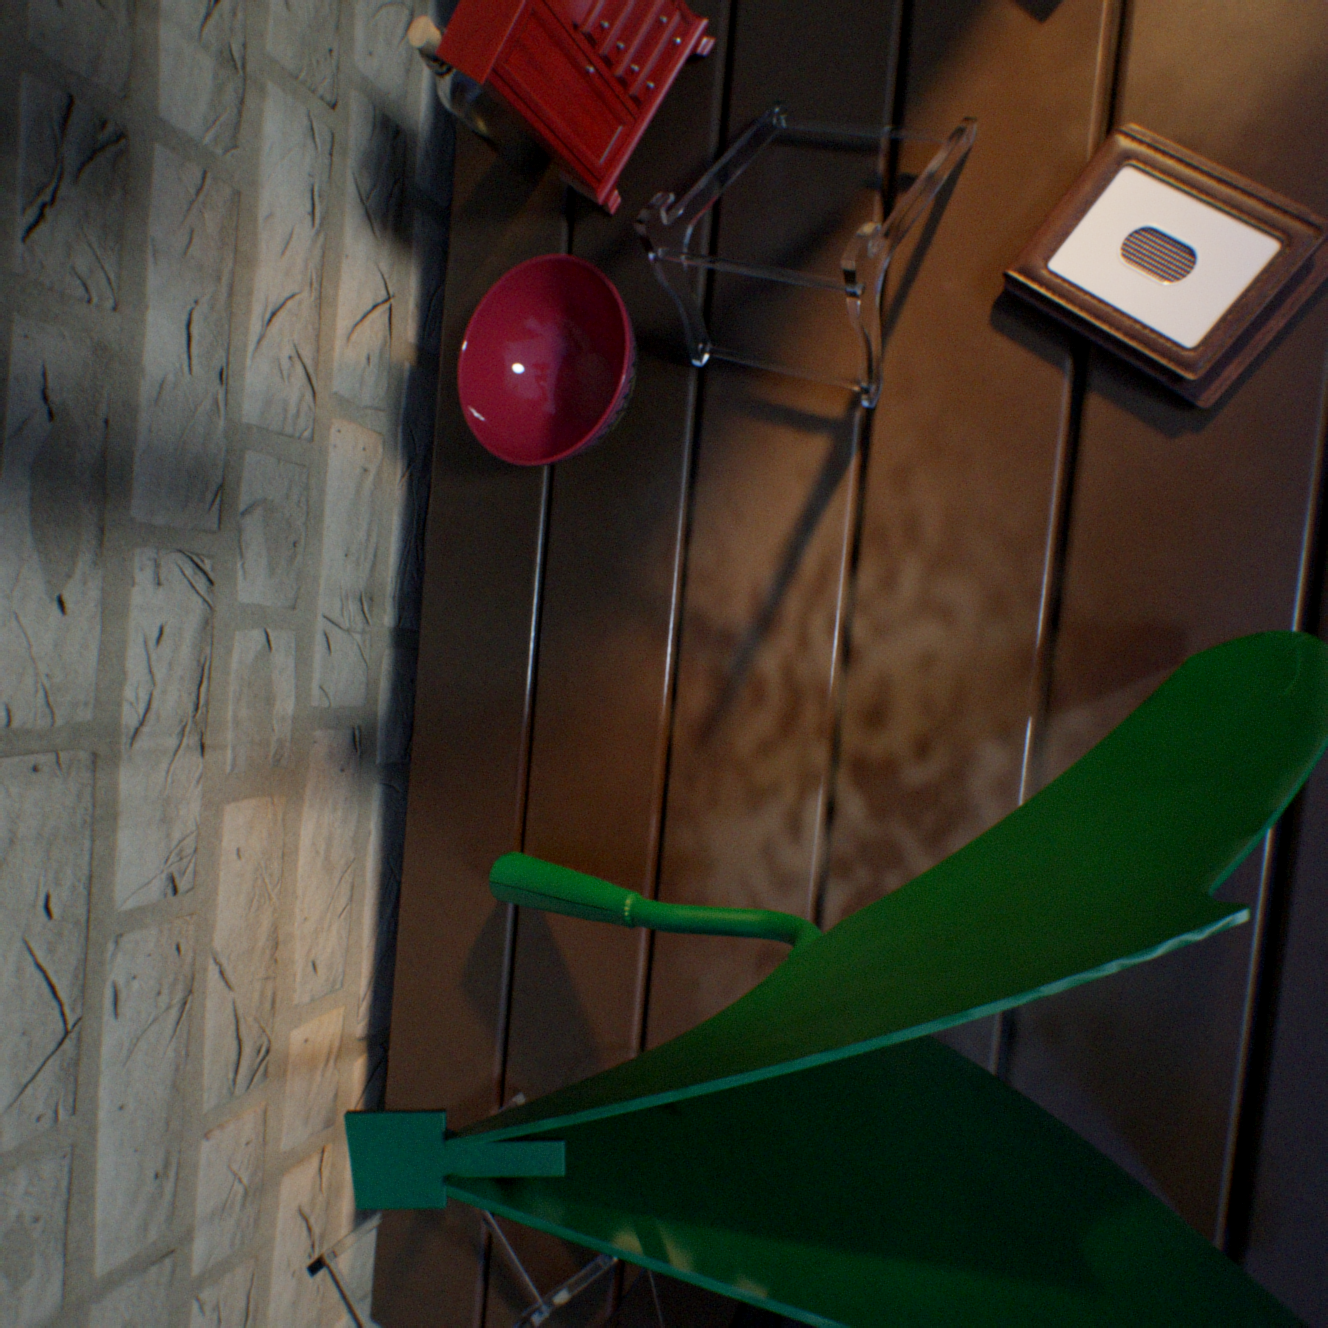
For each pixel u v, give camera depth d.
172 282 0.449
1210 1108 0.351
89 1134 0.459
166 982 0.488
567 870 0.459
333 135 0.532
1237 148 0.345
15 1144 0.423
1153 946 0.187
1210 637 0.350
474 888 0.531
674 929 0.401
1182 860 0.234
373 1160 0.206
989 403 0.389
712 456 0.454
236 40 0.469
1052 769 0.378
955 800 0.397
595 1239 0.197
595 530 0.488
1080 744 0.373
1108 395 0.367
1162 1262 0.254
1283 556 0.339
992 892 0.287
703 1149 0.230
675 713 0.466
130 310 0.434
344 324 0.554
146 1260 0.497
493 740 0.523
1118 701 0.366
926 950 0.261
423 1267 0.552
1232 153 0.346
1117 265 0.355
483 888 0.528
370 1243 0.670
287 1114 0.581
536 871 0.465
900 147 0.408
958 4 0.394
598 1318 0.490
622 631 0.480
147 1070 0.483
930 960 0.248
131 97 0.424
